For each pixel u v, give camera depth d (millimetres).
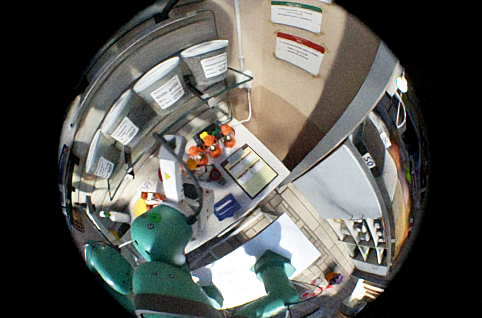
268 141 1059
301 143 705
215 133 575
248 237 1196
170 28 87
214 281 341
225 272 362
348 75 189
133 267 72
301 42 216
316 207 1102
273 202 1310
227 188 499
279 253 387
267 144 1114
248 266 372
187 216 153
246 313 106
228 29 207
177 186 155
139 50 86
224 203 467
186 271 115
